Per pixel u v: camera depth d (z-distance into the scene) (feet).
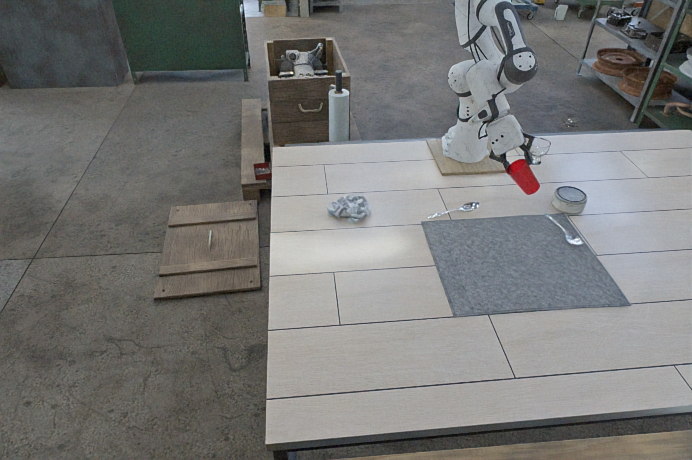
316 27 18.691
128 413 6.303
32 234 9.058
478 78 5.087
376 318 4.451
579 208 5.636
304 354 4.139
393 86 14.434
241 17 13.753
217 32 13.703
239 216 9.269
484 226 5.479
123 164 10.968
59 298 7.832
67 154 11.284
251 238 8.865
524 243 5.258
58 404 6.393
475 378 3.971
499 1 5.015
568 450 2.916
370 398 3.823
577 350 4.194
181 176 10.608
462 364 4.074
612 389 3.902
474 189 6.068
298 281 4.808
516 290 4.718
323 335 4.296
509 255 5.107
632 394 3.869
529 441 6.056
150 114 12.895
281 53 11.711
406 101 13.641
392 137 12.033
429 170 6.400
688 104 11.572
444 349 4.191
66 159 11.113
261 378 6.721
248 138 10.959
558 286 4.764
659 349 4.209
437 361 4.095
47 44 13.400
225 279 8.053
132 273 8.285
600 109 13.345
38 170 10.748
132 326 7.404
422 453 2.894
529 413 3.735
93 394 6.510
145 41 13.687
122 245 8.839
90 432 6.101
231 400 6.458
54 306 7.701
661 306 4.592
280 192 5.985
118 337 7.242
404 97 13.845
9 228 9.188
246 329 7.377
